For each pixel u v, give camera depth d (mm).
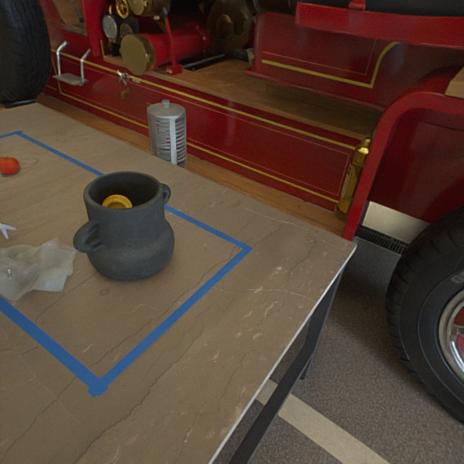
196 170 1827
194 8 1969
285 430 1364
